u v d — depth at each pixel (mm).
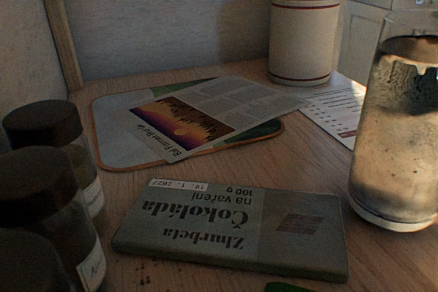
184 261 225
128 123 390
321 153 328
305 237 223
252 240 223
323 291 202
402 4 1656
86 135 378
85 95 478
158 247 222
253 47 586
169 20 525
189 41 550
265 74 522
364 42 1978
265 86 478
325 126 371
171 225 238
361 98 430
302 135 359
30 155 161
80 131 211
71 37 484
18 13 306
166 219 243
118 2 493
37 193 141
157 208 253
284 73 470
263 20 567
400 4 1668
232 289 205
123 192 289
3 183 143
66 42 461
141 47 533
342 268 202
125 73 547
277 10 440
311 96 441
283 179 296
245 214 244
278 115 393
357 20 2005
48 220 170
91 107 433
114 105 436
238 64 568
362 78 2055
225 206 252
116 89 493
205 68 558
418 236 234
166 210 251
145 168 318
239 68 551
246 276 213
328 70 474
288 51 452
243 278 212
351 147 333
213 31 553
